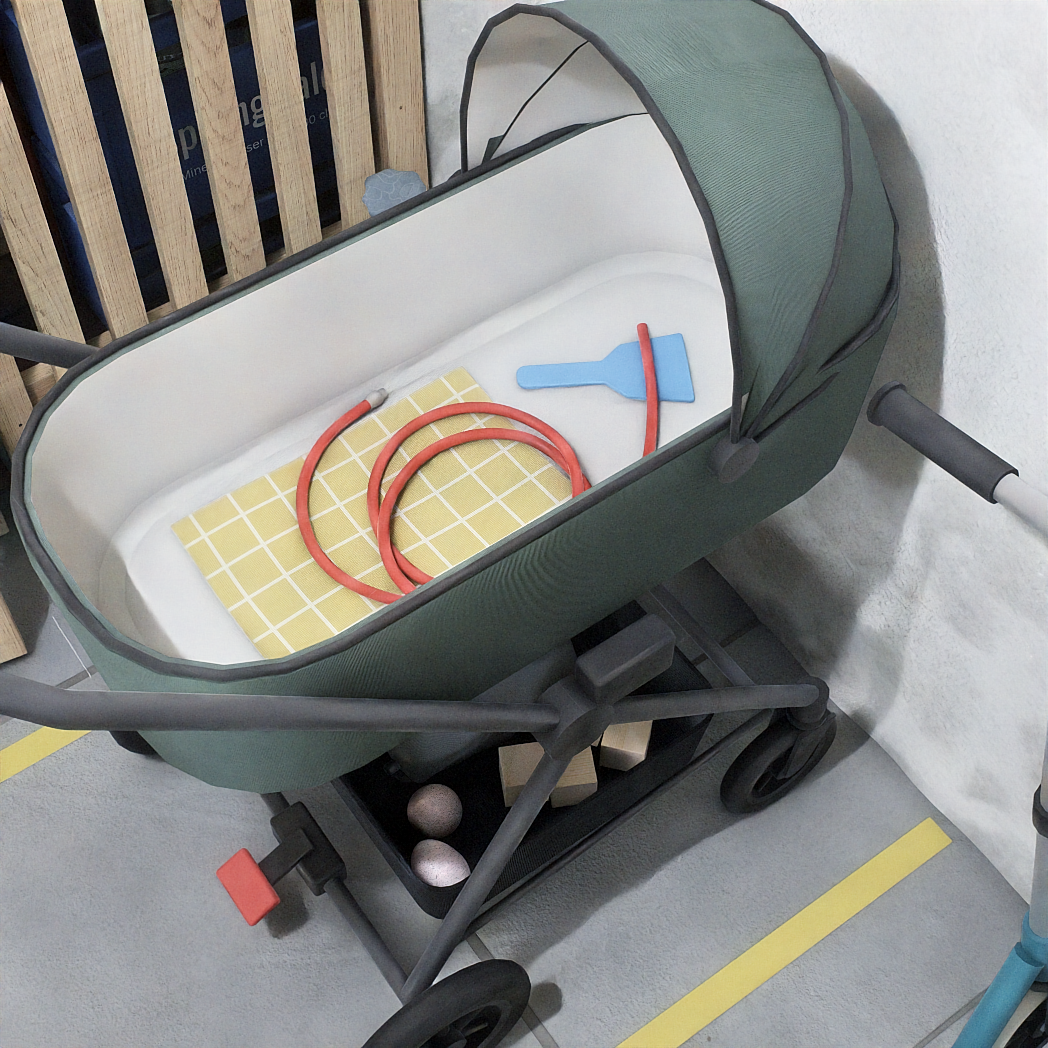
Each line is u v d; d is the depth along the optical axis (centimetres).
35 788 199.3
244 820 197.0
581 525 127.1
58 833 195.8
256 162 210.0
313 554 143.5
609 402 156.1
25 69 206.2
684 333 161.4
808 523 193.8
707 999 184.2
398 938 188.3
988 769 186.4
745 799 190.2
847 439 153.1
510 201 151.8
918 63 139.2
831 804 198.7
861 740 203.9
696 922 189.7
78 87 175.8
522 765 178.4
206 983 185.0
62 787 199.4
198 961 186.5
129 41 175.7
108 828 196.2
